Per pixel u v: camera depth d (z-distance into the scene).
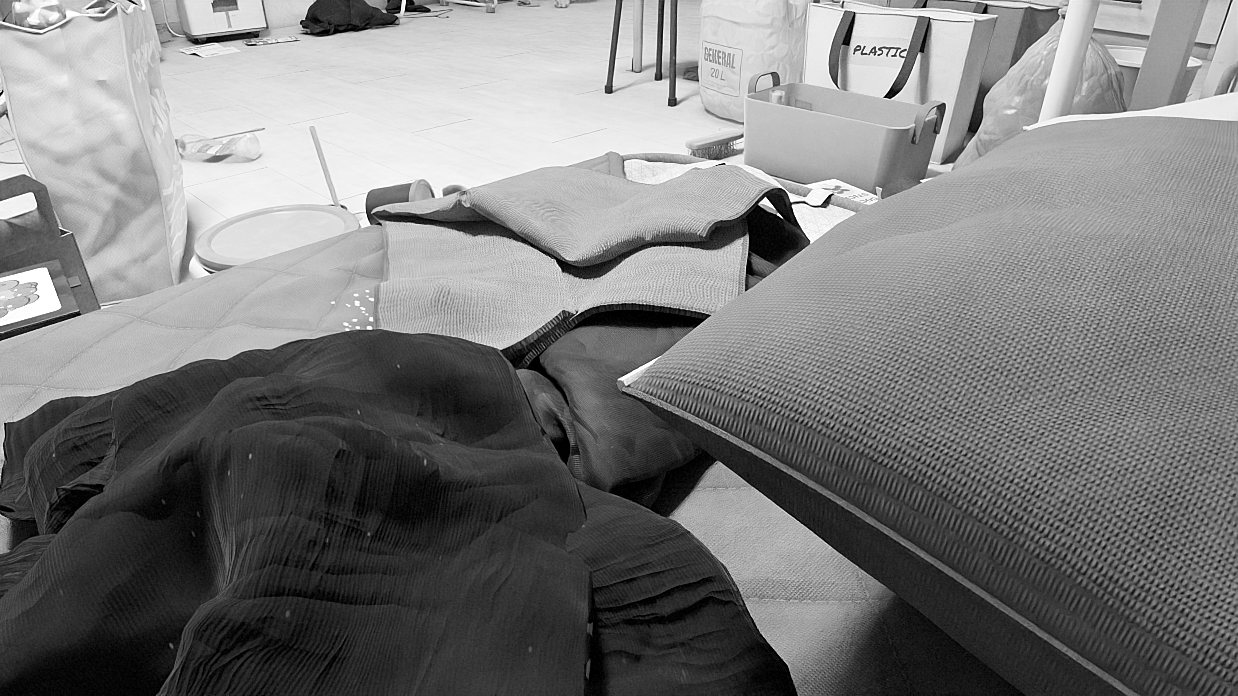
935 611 0.206
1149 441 0.178
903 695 0.270
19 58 0.997
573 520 0.286
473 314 0.474
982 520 0.186
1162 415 0.180
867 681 0.277
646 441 0.354
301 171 1.640
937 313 0.202
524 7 3.898
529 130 1.900
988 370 0.193
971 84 1.653
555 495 0.286
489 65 2.606
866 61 1.652
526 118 1.999
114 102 1.045
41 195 0.896
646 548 0.279
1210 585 0.169
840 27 1.644
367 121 1.988
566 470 0.300
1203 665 0.167
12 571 0.256
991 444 0.187
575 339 0.419
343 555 0.234
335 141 1.833
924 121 1.379
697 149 1.636
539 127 1.923
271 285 0.557
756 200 0.518
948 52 1.551
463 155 1.726
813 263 0.245
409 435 0.289
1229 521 0.170
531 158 1.703
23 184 0.873
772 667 0.246
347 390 0.289
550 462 0.298
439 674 0.220
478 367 0.327
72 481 0.290
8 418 0.420
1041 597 0.183
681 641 0.264
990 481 0.185
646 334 0.416
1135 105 0.975
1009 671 0.203
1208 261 0.202
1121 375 0.187
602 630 0.263
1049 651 0.187
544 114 2.033
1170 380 0.185
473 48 2.890
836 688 0.275
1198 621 0.168
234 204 1.472
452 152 1.746
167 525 0.232
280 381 0.281
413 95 2.235
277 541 0.222
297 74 2.521
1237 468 0.172
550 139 1.831
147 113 1.086
